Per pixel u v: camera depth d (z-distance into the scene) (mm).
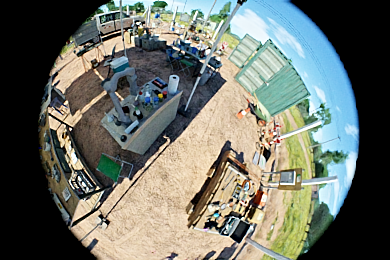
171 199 1223
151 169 1289
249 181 1231
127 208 869
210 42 3727
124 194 948
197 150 1704
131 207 908
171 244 820
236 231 750
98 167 639
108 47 1629
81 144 797
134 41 1933
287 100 2615
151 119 815
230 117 2370
